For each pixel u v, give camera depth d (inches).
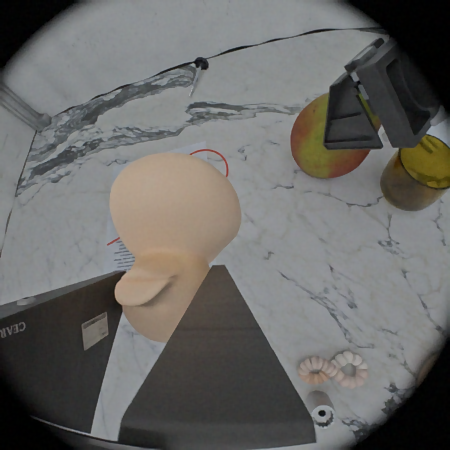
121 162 18.74
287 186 13.88
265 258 12.85
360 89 6.19
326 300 11.27
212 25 17.52
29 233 19.52
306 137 10.48
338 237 12.08
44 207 19.99
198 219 4.08
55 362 2.55
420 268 10.34
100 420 12.32
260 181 14.51
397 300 10.25
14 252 19.41
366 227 11.80
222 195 4.36
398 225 11.32
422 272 10.25
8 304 2.45
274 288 12.20
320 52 16.74
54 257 17.58
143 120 19.72
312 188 13.38
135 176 4.00
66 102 23.97
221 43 19.18
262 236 13.31
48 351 2.48
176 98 19.45
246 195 14.47
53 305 2.68
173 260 4.06
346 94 6.82
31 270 17.95
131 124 20.02
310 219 12.83
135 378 12.67
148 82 21.53
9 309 2.24
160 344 12.94
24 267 18.34
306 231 12.69
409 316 9.84
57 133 23.53
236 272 13.06
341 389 9.74
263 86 17.10
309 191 13.38
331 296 11.26
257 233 13.46
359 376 9.14
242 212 14.17
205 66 19.25
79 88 22.19
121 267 15.38
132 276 3.48
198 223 4.11
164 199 3.86
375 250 11.31
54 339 2.61
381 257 11.11
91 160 20.03
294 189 13.69
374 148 7.50
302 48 17.41
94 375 3.27
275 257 12.71
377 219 11.75
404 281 10.41
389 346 9.71
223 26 17.81
